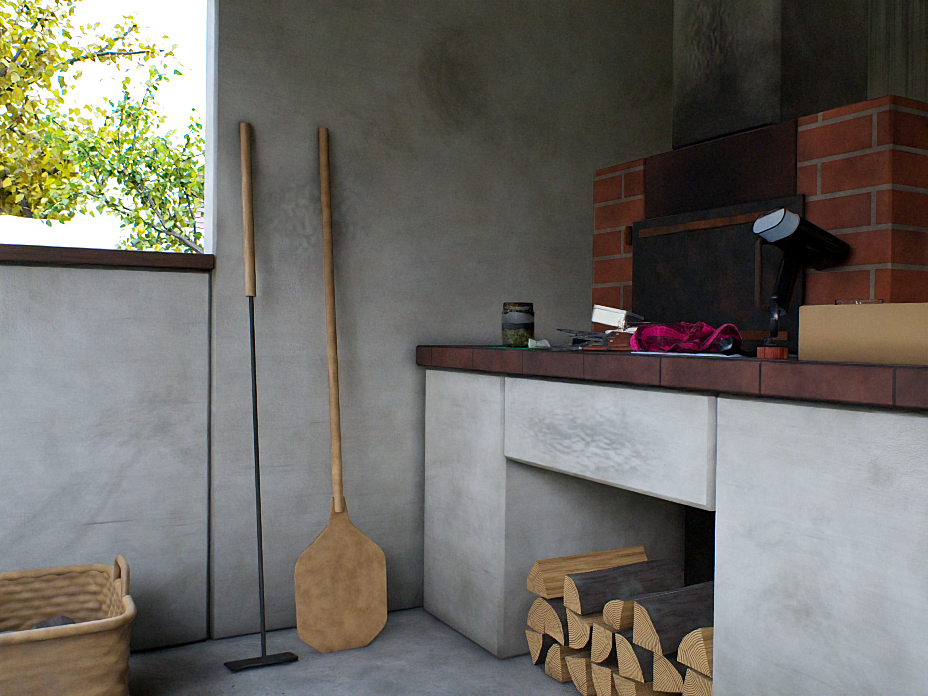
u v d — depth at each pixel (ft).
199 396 7.415
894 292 5.303
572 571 7.017
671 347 5.616
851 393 4.111
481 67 8.713
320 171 7.797
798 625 4.475
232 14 7.493
